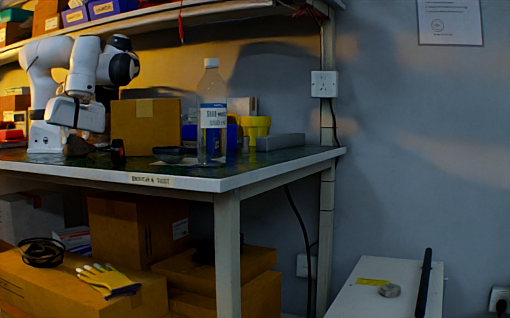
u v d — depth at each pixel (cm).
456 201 138.2
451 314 142.3
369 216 152.8
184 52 179.0
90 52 114.2
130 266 144.0
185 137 125.3
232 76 170.3
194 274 125.5
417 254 146.3
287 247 168.6
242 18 165.3
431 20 134.0
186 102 181.3
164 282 115.9
